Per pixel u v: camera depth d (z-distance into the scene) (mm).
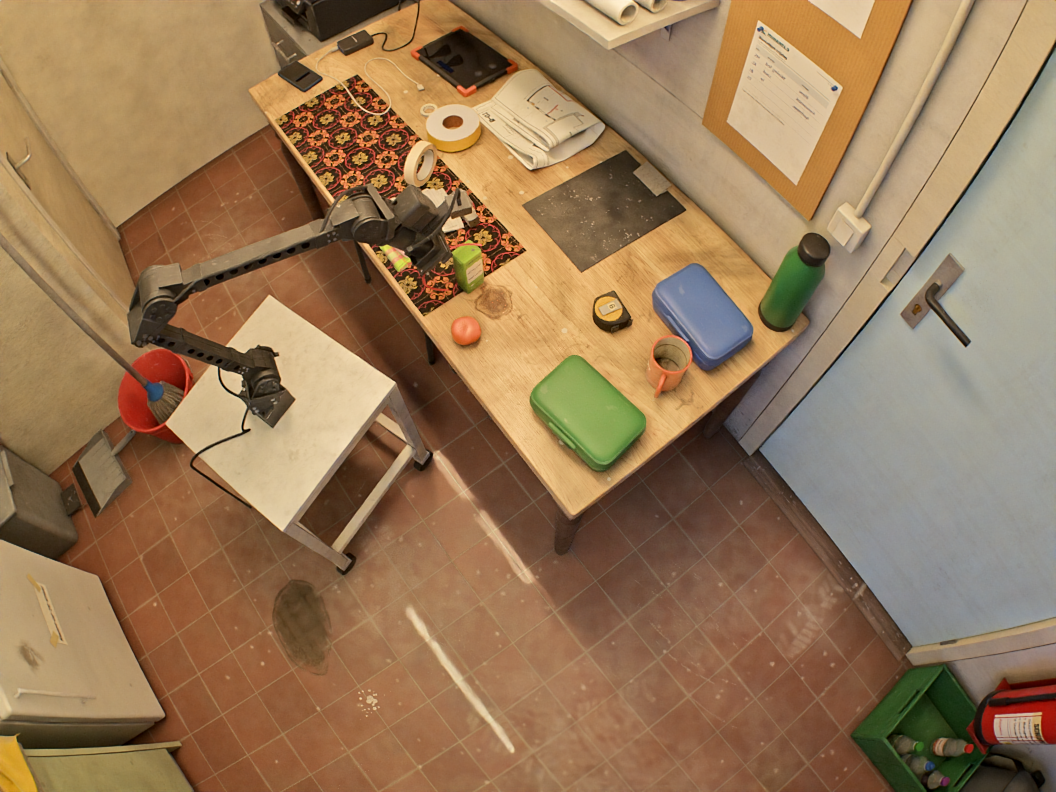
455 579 1974
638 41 1365
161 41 2029
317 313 2341
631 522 2032
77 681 1381
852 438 1587
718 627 1893
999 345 988
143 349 2052
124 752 1397
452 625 1919
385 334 2300
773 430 1905
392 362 2258
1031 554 1120
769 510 2030
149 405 2025
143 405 2107
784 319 1373
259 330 1627
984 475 1181
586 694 1828
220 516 2053
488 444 2140
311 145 1670
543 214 1552
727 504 2044
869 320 1357
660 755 1743
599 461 1249
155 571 1975
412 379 2232
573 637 1898
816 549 1964
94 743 1507
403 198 1175
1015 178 775
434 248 1260
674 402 1366
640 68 1426
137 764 1413
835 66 944
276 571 1984
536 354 1414
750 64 1115
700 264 1496
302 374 1576
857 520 1759
